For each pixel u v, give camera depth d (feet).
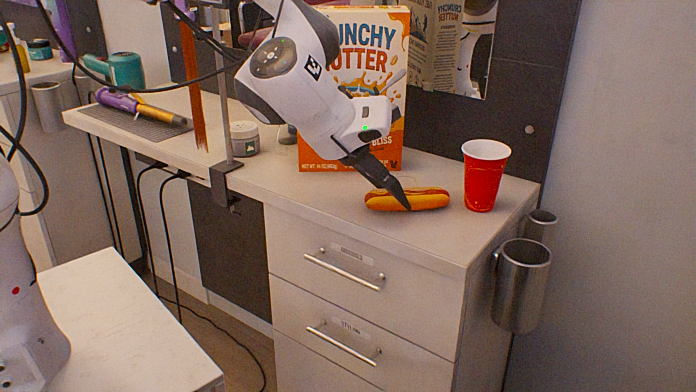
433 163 3.596
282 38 2.276
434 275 2.733
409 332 3.002
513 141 3.349
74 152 5.834
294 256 3.361
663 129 2.915
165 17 4.895
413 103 3.675
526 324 2.842
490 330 3.333
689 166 2.909
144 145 3.870
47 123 5.287
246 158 3.650
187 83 2.648
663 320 3.315
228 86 4.743
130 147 3.996
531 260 2.906
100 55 5.777
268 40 2.319
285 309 3.640
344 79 3.185
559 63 3.013
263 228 5.228
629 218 3.200
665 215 3.075
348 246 3.032
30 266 2.538
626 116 2.998
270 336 6.069
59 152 5.700
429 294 2.803
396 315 3.012
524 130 3.280
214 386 2.698
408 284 2.866
